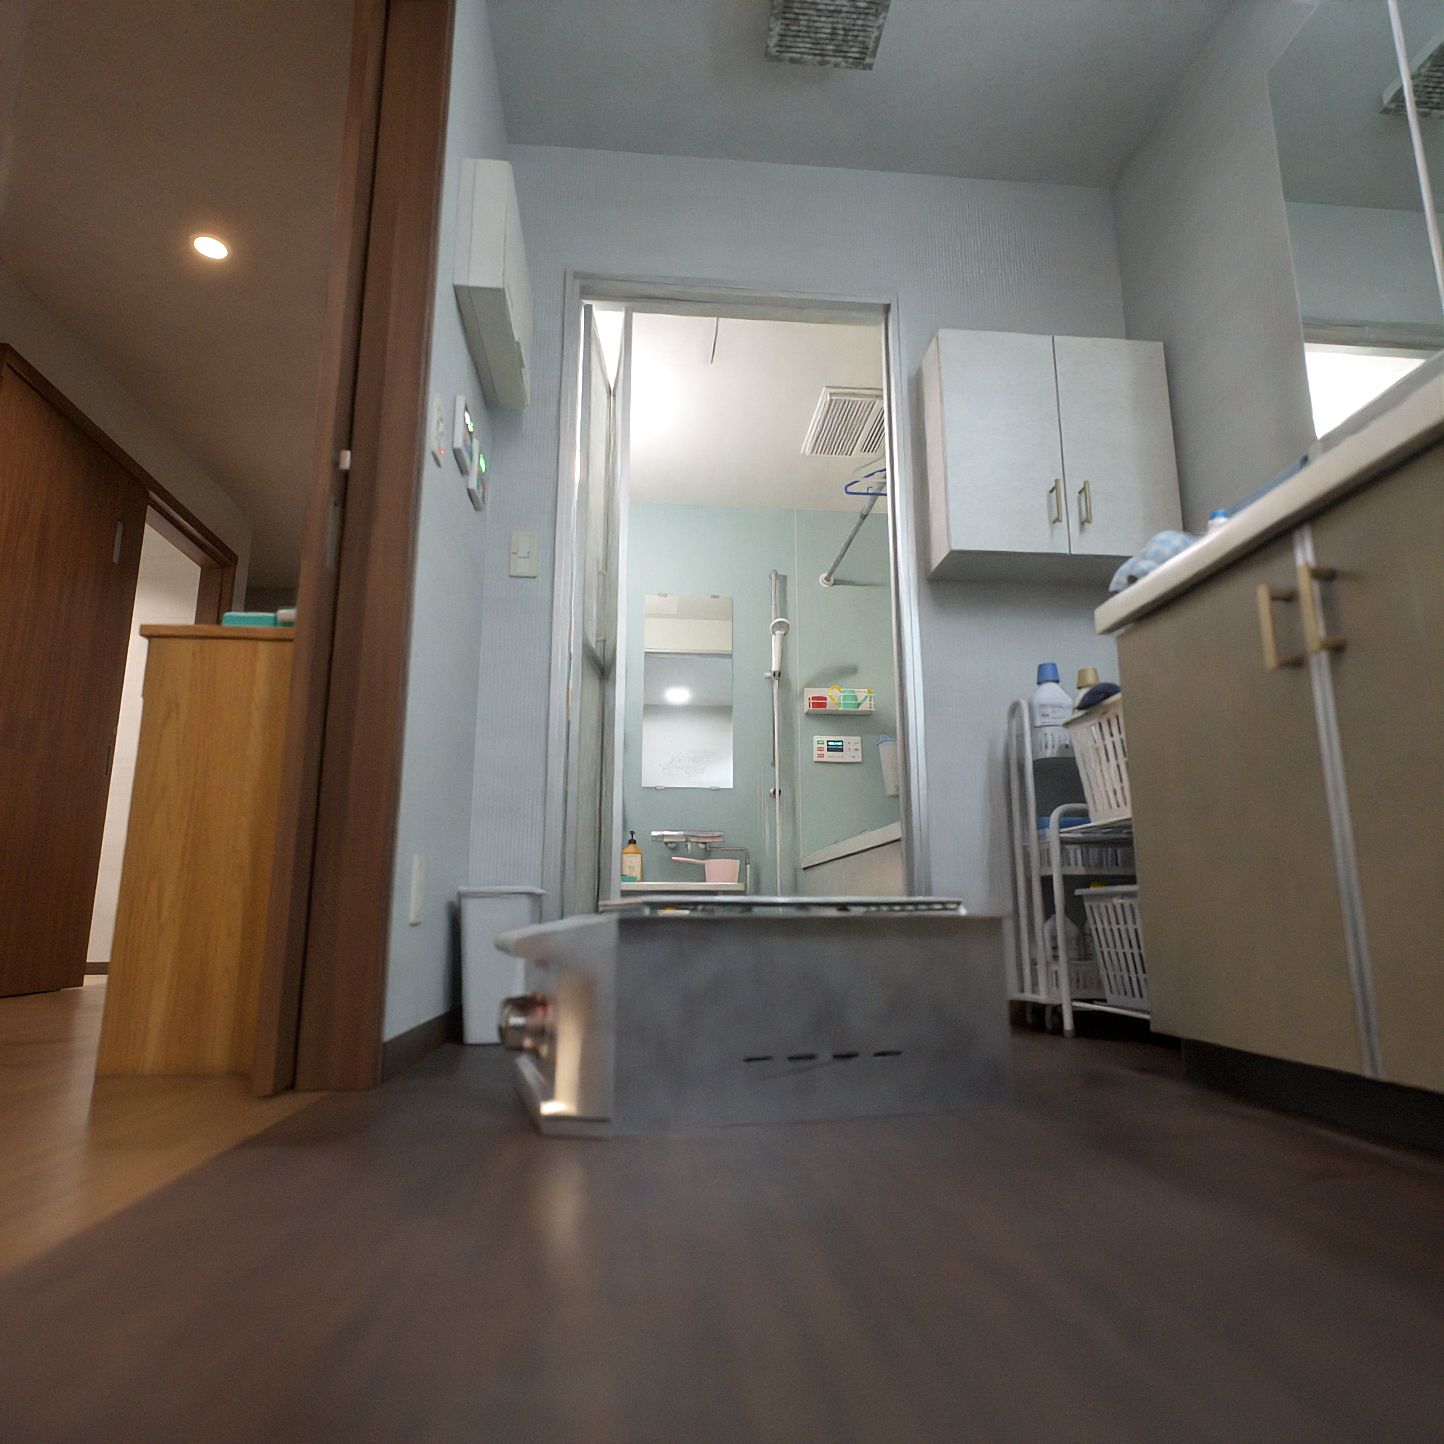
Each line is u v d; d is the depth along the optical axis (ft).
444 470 6.012
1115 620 5.047
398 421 5.224
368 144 5.477
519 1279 2.123
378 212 5.476
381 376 5.269
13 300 10.140
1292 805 3.809
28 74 7.790
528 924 6.377
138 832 5.168
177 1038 4.976
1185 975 4.525
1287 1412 1.545
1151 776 4.856
